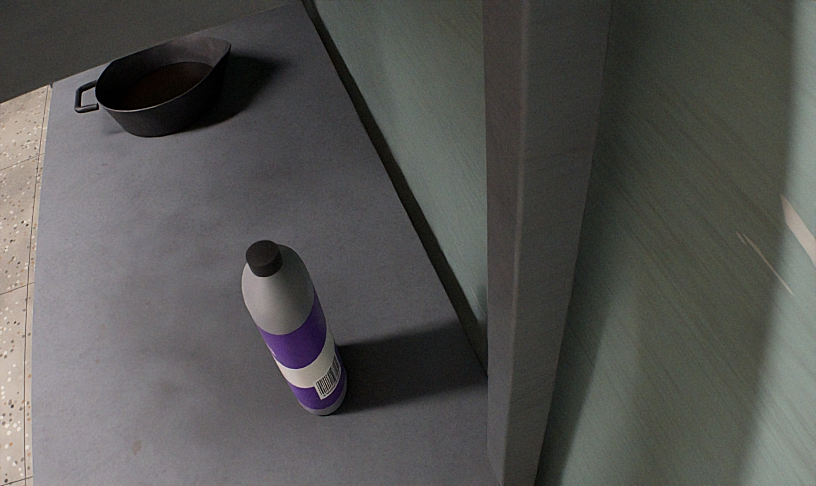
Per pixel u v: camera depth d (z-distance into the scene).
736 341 0.266
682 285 0.299
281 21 1.245
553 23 0.231
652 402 0.372
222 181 0.961
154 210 0.939
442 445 0.666
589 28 0.238
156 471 0.675
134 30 0.185
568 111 0.268
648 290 0.335
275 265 0.544
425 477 0.646
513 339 0.401
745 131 0.219
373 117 1.049
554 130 0.274
